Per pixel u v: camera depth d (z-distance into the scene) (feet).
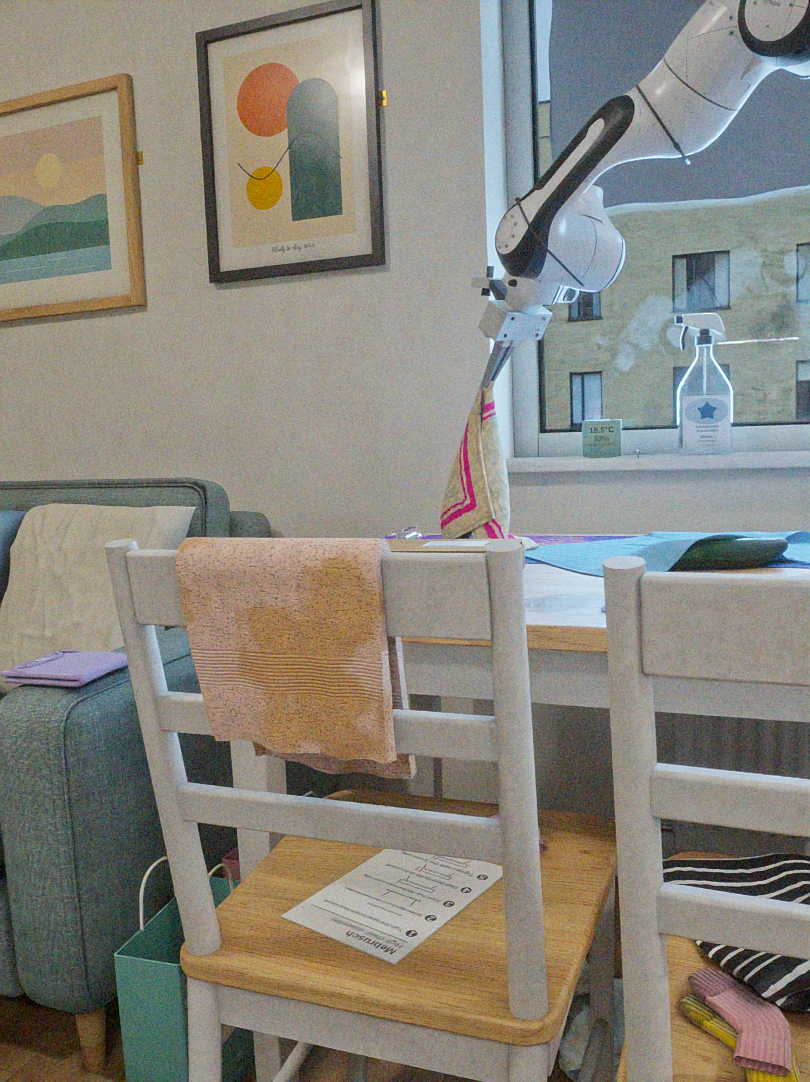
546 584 3.631
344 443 6.305
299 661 2.233
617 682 1.789
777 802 1.736
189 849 2.641
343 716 2.227
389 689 2.187
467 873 3.170
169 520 5.514
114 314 6.870
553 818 3.602
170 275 6.646
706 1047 2.232
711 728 5.319
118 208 6.691
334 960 2.681
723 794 1.777
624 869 1.911
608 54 5.915
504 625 2.064
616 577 1.723
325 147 6.036
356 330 6.165
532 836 2.227
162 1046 3.773
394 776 2.392
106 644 5.279
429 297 5.948
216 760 4.897
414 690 3.291
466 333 5.888
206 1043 2.736
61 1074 4.282
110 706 4.109
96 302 6.814
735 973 2.394
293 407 6.414
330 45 5.933
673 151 3.439
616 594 1.733
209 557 2.245
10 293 7.161
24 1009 4.796
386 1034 2.566
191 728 2.490
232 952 2.741
